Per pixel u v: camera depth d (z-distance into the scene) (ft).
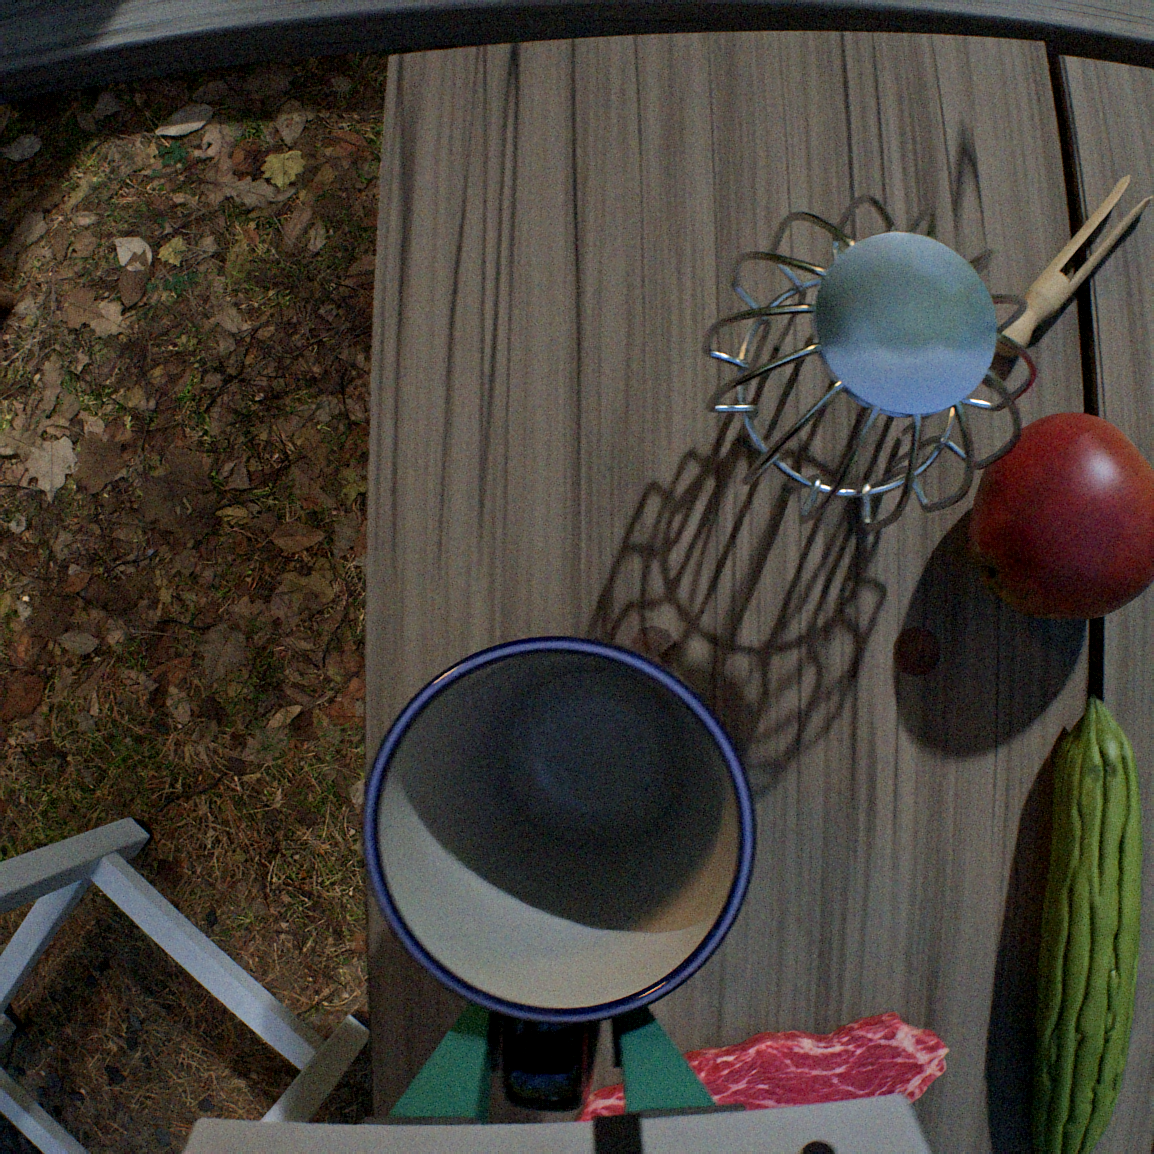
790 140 1.231
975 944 1.180
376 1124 0.648
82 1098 3.882
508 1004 0.731
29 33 3.777
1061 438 1.009
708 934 0.723
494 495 1.244
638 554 1.229
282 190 3.936
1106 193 1.197
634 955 0.816
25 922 3.452
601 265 1.244
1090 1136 1.063
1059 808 1.123
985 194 1.210
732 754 0.723
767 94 1.235
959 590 1.197
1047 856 1.177
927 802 1.191
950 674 1.195
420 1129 0.588
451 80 1.268
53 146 4.039
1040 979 1.105
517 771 1.185
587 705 1.195
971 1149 1.168
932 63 1.220
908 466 0.863
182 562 3.916
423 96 1.270
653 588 1.226
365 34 3.805
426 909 0.794
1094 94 1.202
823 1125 0.573
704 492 1.225
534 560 1.238
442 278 1.259
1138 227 1.192
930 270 0.835
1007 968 1.175
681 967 0.722
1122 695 1.176
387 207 1.268
